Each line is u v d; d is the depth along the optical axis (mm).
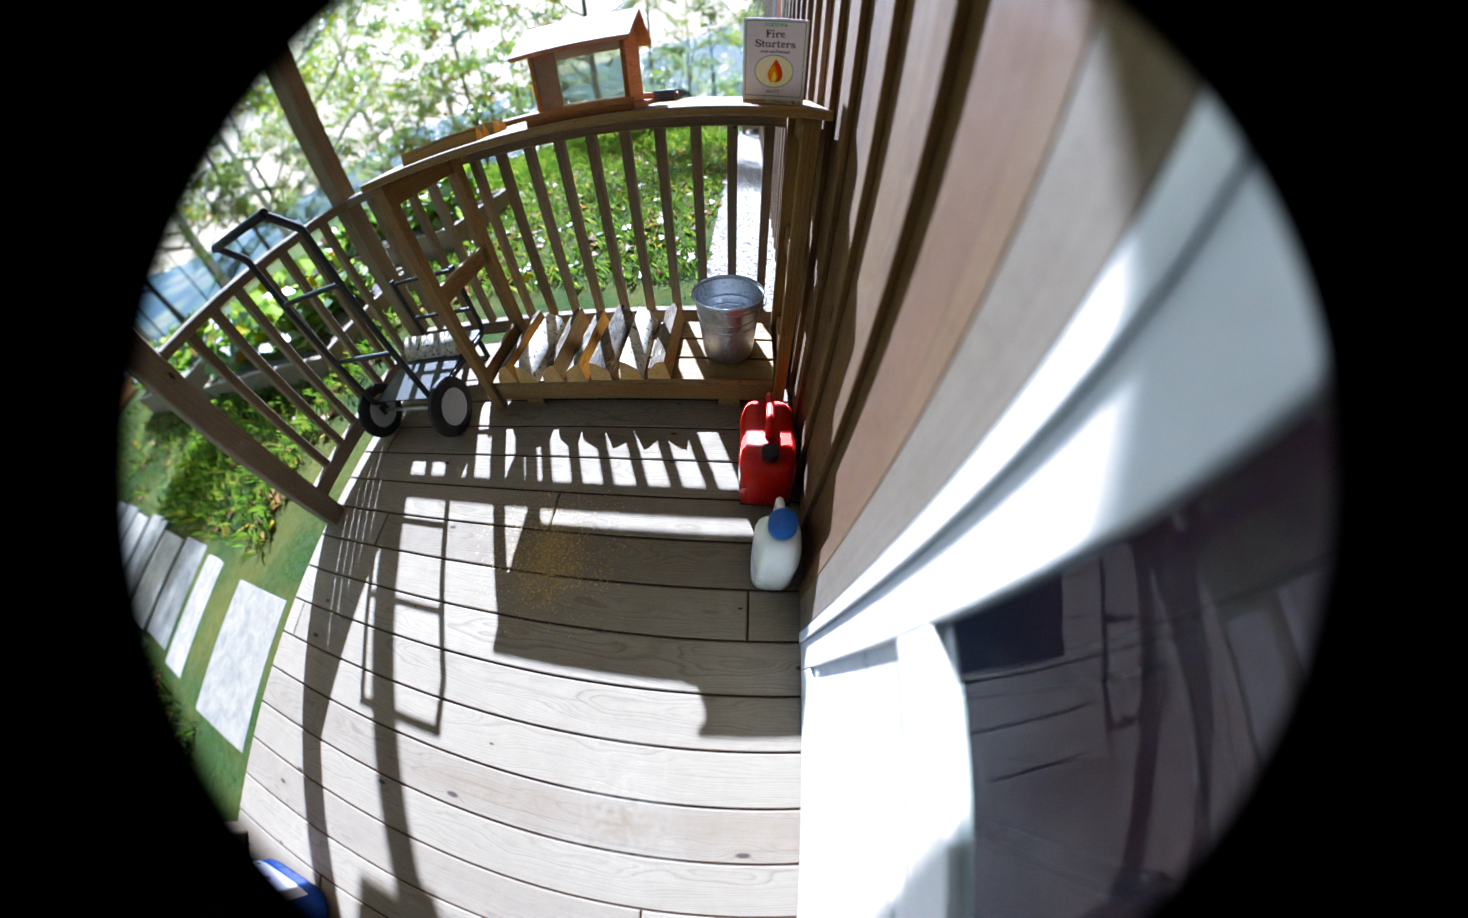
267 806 463
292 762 575
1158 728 164
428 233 1097
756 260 2085
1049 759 273
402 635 880
